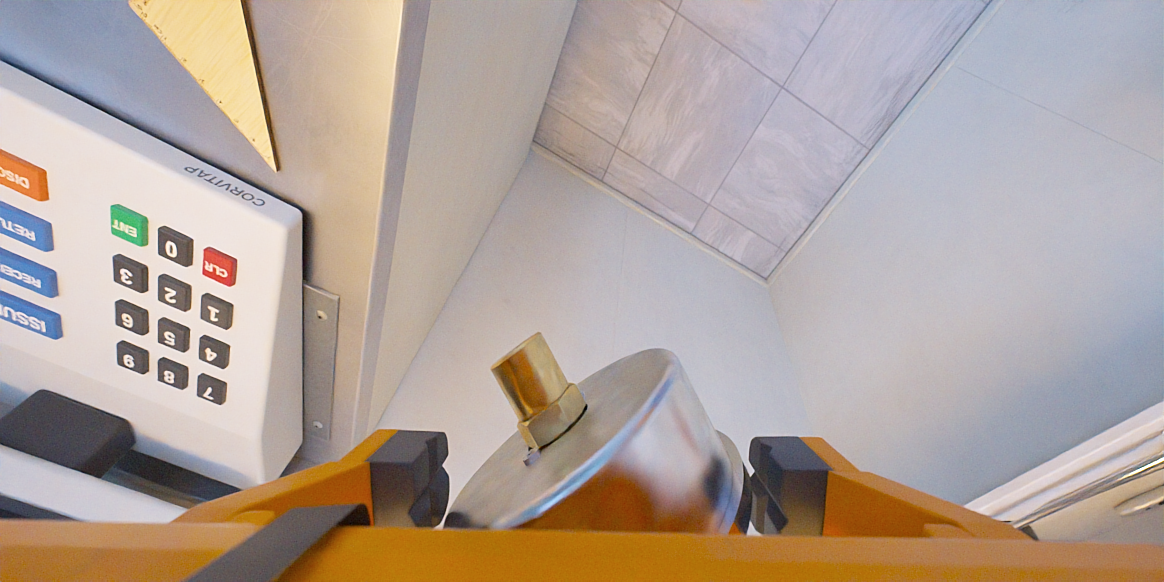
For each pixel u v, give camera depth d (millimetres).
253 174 255
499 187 775
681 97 1054
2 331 278
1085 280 574
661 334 892
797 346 1076
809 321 1067
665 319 934
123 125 240
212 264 252
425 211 365
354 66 214
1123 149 587
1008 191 715
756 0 928
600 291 886
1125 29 637
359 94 221
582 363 732
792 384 1013
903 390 764
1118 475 392
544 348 94
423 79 256
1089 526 473
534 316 748
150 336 278
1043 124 700
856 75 985
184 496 375
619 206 1173
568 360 721
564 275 862
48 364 289
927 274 802
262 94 226
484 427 572
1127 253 544
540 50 648
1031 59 761
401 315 419
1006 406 607
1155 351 490
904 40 937
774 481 81
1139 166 564
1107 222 574
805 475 77
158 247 248
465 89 347
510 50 452
